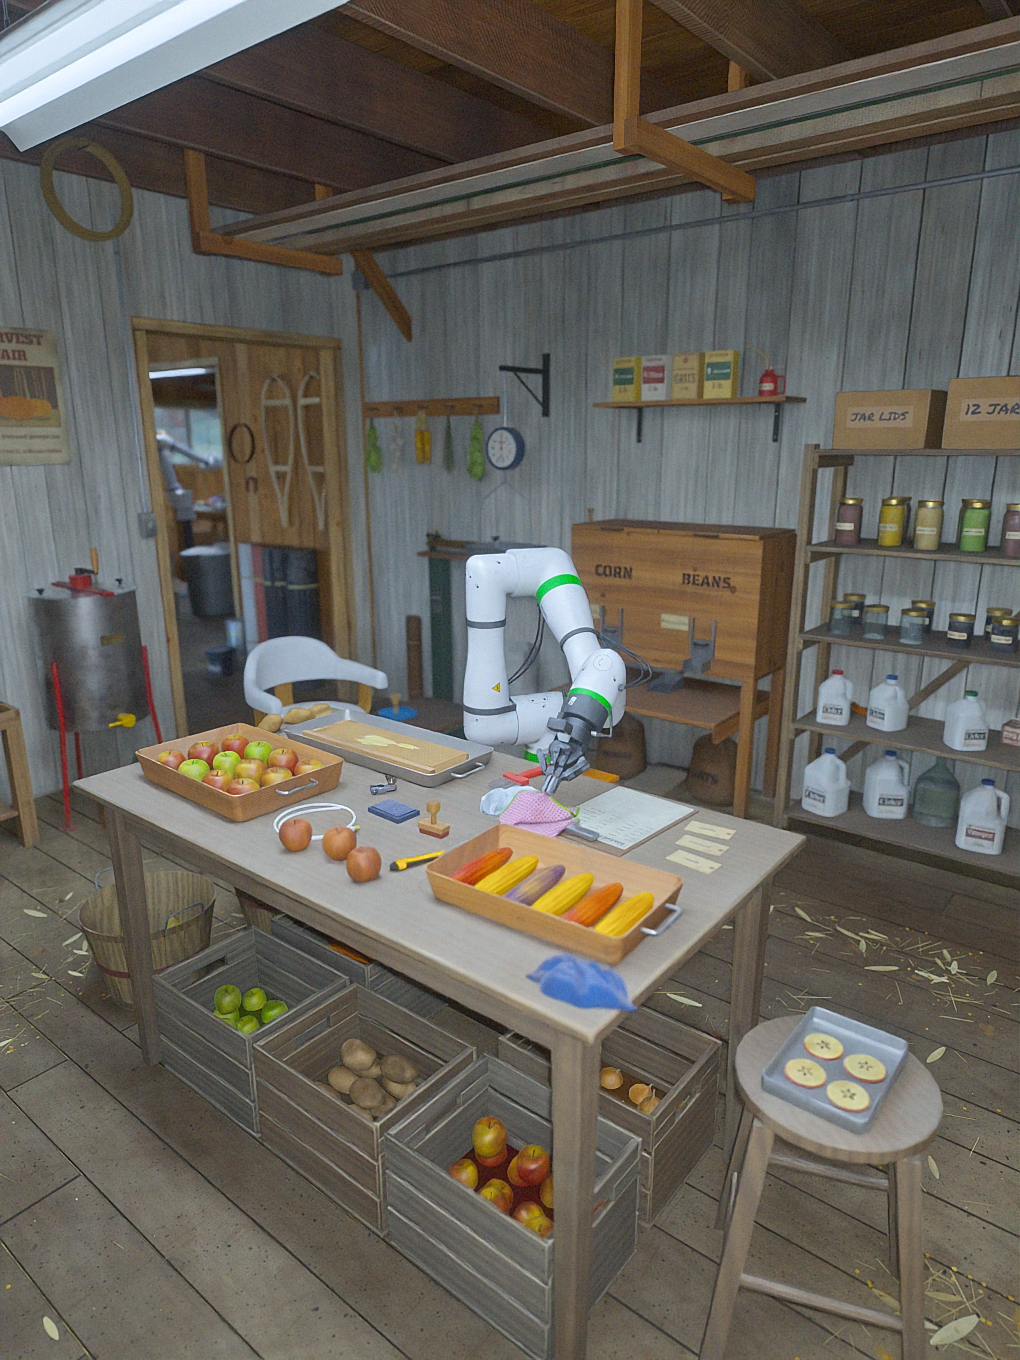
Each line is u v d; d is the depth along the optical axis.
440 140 3.205
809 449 3.228
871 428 3.136
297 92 2.724
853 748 3.765
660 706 3.743
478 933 1.456
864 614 3.648
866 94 1.972
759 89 1.974
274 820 1.896
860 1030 1.571
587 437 4.307
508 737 2.371
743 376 3.761
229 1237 1.820
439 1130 1.839
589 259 4.100
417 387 4.932
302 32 2.704
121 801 2.001
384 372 5.067
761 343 3.682
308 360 5.448
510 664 4.391
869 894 3.173
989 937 2.896
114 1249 1.795
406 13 2.250
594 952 1.370
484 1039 2.418
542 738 2.406
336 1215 1.870
